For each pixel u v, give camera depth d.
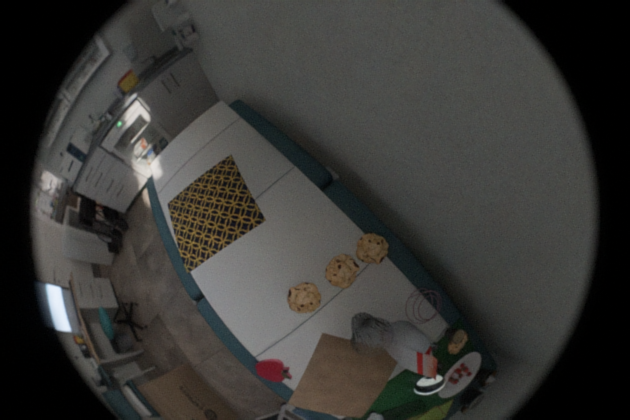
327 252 0.475
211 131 0.625
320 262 0.468
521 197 0.138
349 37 0.192
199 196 0.535
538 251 0.124
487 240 0.252
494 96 0.100
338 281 0.428
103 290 0.838
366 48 0.194
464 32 0.064
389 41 0.156
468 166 0.213
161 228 0.514
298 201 0.518
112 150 0.760
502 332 0.283
